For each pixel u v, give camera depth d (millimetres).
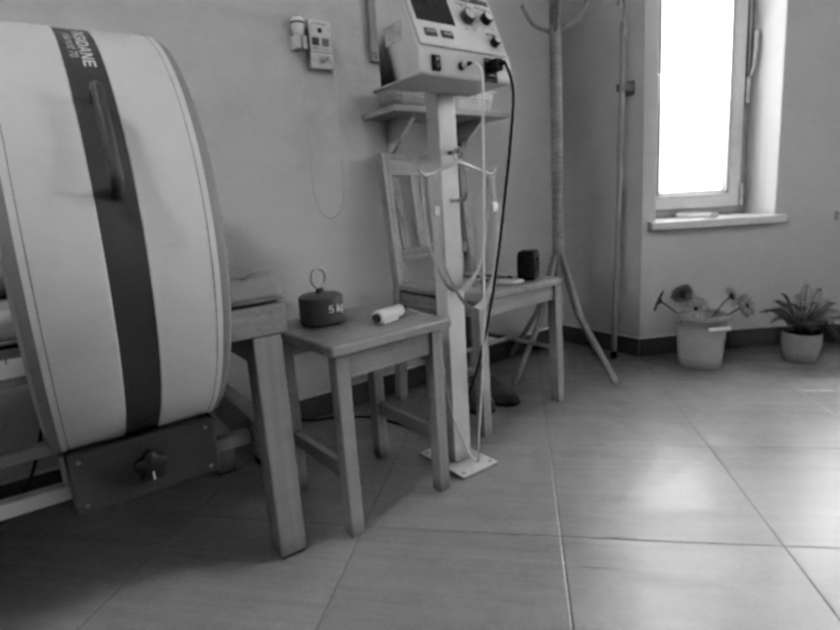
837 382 1904
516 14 2240
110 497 951
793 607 907
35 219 689
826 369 2042
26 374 746
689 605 930
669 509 1218
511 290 1650
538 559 1080
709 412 1726
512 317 2461
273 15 1629
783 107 2205
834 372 2004
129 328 789
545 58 2379
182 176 800
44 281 701
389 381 2066
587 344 2567
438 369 1293
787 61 2167
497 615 939
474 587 1012
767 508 1194
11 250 676
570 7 2336
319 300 1247
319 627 936
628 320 2375
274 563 1117
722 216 2347
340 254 1877
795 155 2245
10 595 1054
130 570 1117
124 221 753
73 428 844
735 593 950
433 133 1318
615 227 2248
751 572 999
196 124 836
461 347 1439
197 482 1478
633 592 971
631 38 2137
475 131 2018
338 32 1765
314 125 1757
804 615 888
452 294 1395
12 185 676
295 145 1726
